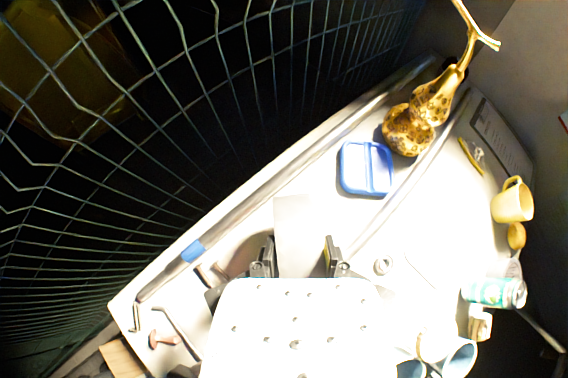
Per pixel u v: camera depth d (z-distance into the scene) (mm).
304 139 366
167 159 1192
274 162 353
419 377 162
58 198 1133
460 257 283
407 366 196
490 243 287
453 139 366
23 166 1303
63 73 573
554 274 480
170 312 274
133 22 2094
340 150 349
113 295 913
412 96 259
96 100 876
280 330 84
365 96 399
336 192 334
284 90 1337
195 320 271
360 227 314
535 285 666
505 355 610
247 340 79
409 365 193
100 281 937
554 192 381
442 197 322
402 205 323
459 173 339
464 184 331
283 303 101
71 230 1044
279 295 107
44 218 1073
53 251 981
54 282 896
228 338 80
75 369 635
